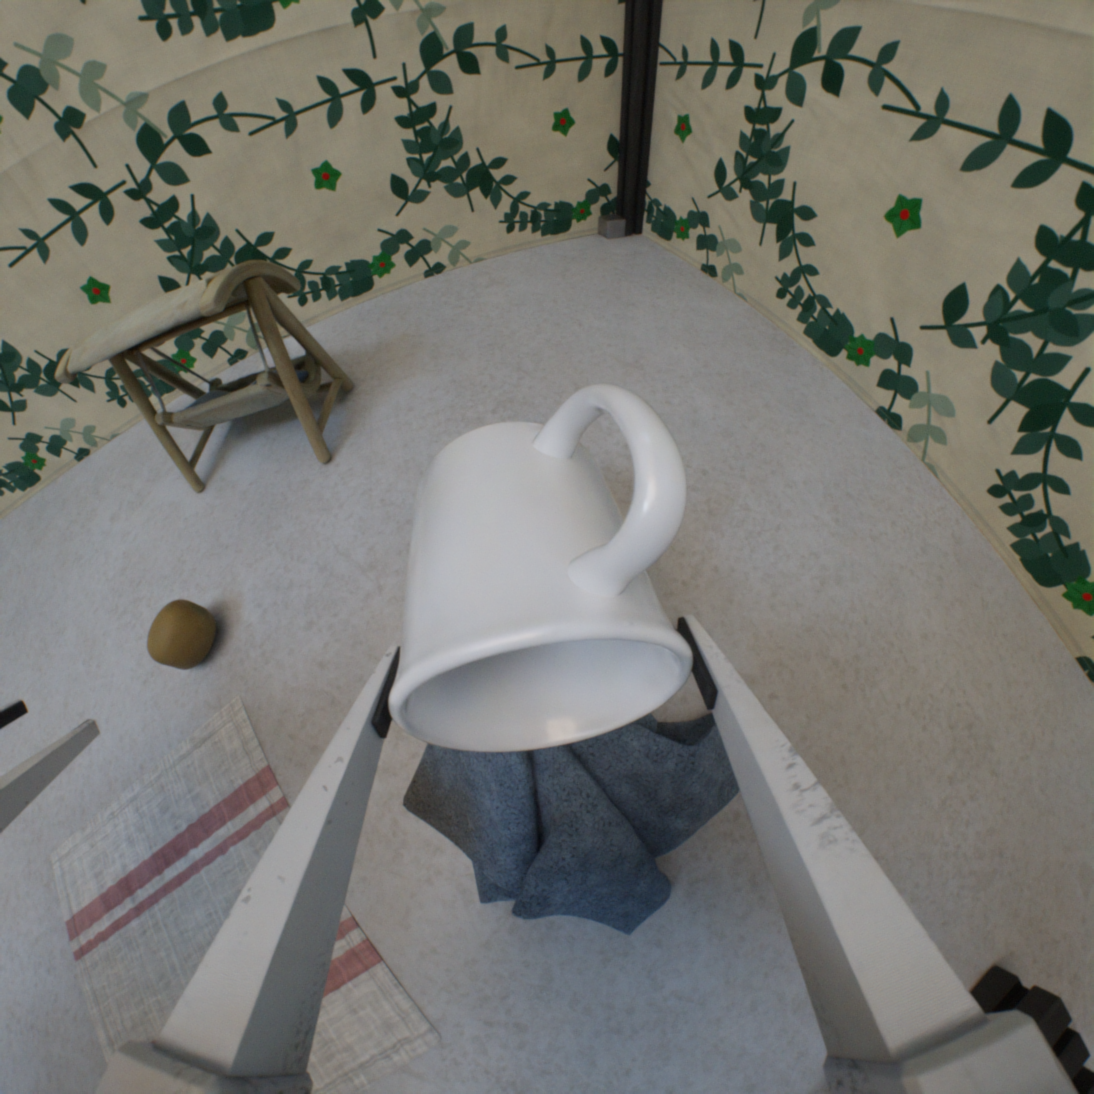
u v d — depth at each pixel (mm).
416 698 112
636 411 81
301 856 59
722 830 174
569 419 116
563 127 336
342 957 148
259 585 257
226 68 179
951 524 243
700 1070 114
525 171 369
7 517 332
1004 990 96
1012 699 178
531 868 137
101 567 276
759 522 255
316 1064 118
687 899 159
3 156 135
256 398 261
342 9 180
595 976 143
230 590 256
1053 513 179
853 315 274
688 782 154
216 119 205
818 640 216
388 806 189
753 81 219
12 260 186
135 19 124
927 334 222
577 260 435
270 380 239
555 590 88
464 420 312
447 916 161
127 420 366
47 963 124
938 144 146
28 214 172
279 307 223
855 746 184
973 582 220
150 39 138
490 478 118
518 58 260
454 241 414
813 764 183
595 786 156
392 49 220
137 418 373
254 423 340
